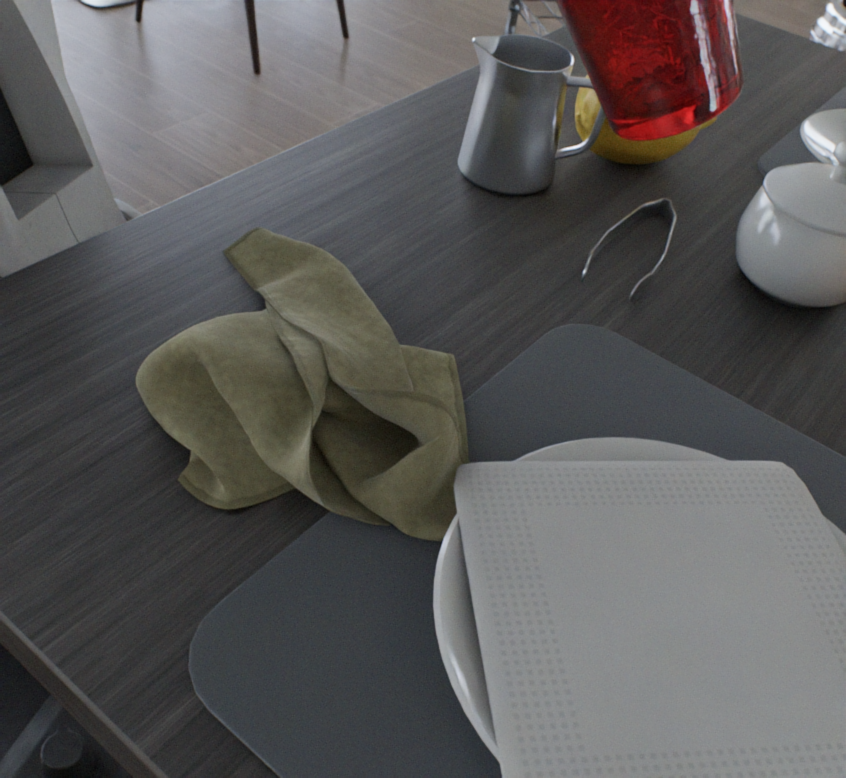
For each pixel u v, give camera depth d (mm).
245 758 307
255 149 2100
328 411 417
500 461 416
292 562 363
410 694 326
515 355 480
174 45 2463
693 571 356
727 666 326
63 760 789
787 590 355
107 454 398
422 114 675
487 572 344
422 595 358
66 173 641
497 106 567
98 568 355
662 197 623
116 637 334
